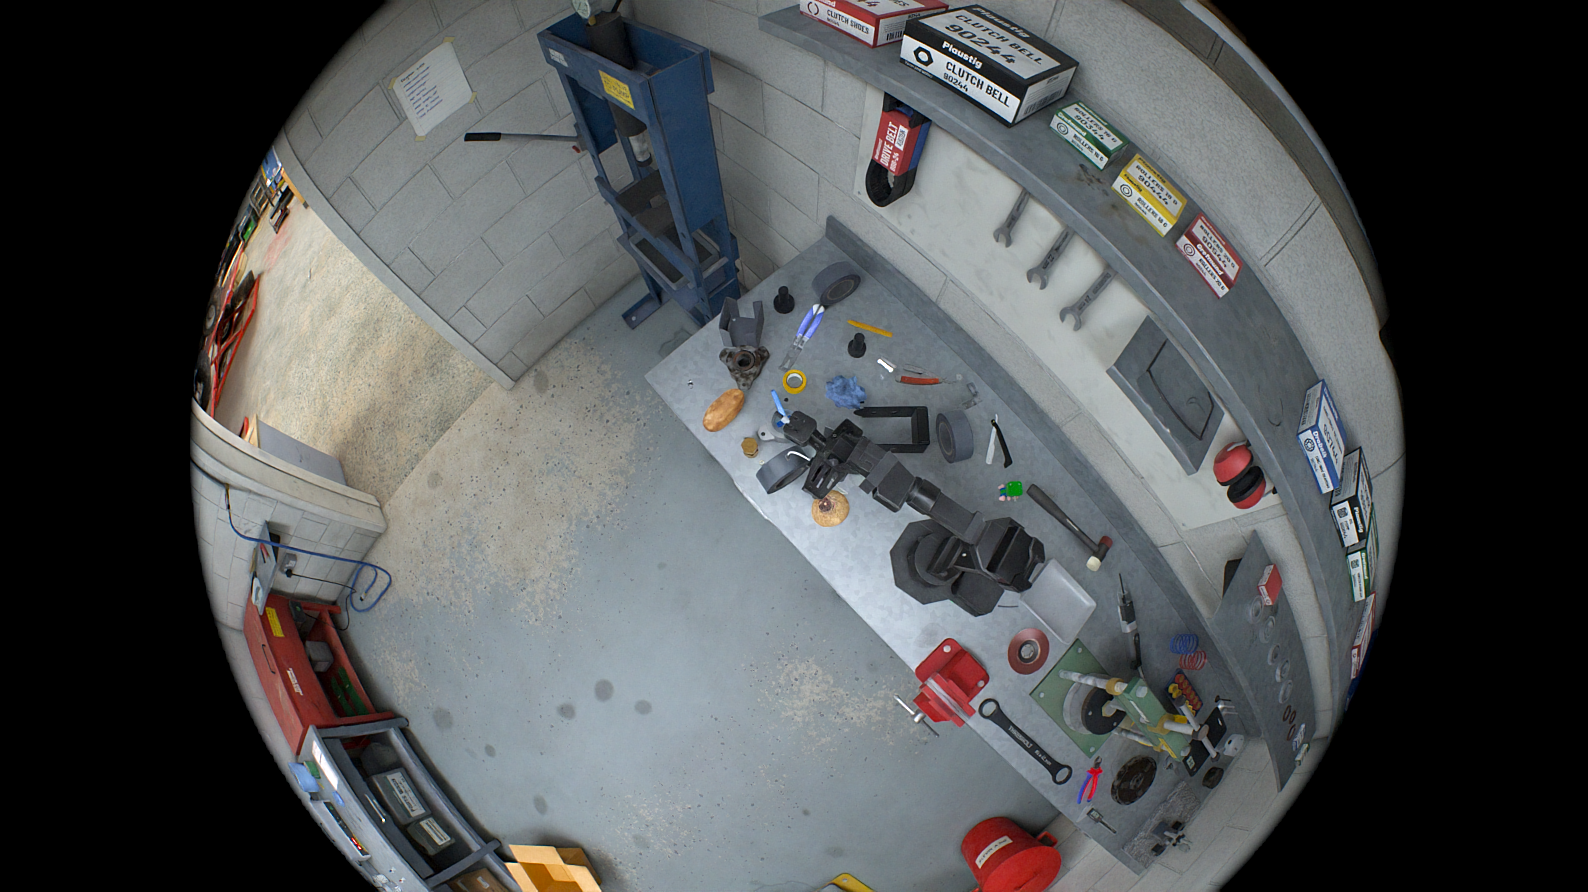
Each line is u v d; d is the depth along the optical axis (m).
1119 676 1.157
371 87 0.646
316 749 0.967
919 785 1.875
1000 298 1.081
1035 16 0.474
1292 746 0.583
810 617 2.075
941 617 1.216
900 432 1.334
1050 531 1.268
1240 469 0.640
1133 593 1.218
